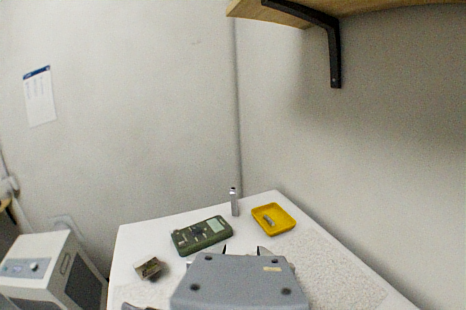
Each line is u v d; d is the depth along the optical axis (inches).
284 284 3.96
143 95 31.07
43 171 25.37
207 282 3.97
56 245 20.19
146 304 11.06
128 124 31.64
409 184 10.14
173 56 30.73
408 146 9.92
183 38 30.11
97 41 23.33
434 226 7.96
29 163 23.12
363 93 12.80
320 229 19.47
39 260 15.77
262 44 25.24
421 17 5.83
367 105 12.74
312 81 18.16
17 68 15.81
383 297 9.68
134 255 16.24
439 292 6.26
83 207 31.92
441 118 7.06
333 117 16.69
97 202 33.20
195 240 17.47
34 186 24.77
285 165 26.69
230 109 39.16
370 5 8.26
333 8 10.38
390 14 7.87
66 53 21.10
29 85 18.77
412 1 5.51
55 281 14.95
